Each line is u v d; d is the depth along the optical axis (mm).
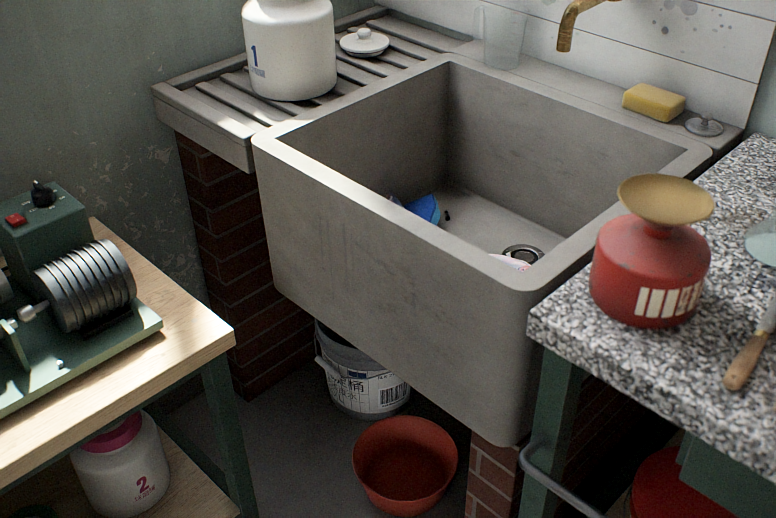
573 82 1386
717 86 1239
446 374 1120
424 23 1660
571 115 1322
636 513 1215
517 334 969
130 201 1502
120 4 1313
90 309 1115
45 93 1286
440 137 1555
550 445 1020
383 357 1232
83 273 1103
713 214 1047
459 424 1806
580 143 1334
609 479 1612
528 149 1426
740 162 1157
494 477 1205
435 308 1062
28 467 1020
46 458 1035
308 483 1678
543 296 945
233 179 1518
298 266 1298
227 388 1273
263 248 1666
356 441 1652
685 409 785
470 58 1478
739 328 865
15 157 1296
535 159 1425
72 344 1130
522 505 1136
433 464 1711
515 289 925
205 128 1310
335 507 1629
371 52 1488
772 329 853
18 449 1012
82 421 1053
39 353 1116
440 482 1673
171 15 1392
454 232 1481
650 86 1301
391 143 1451
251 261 1656
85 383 1106
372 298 1172
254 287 1699
